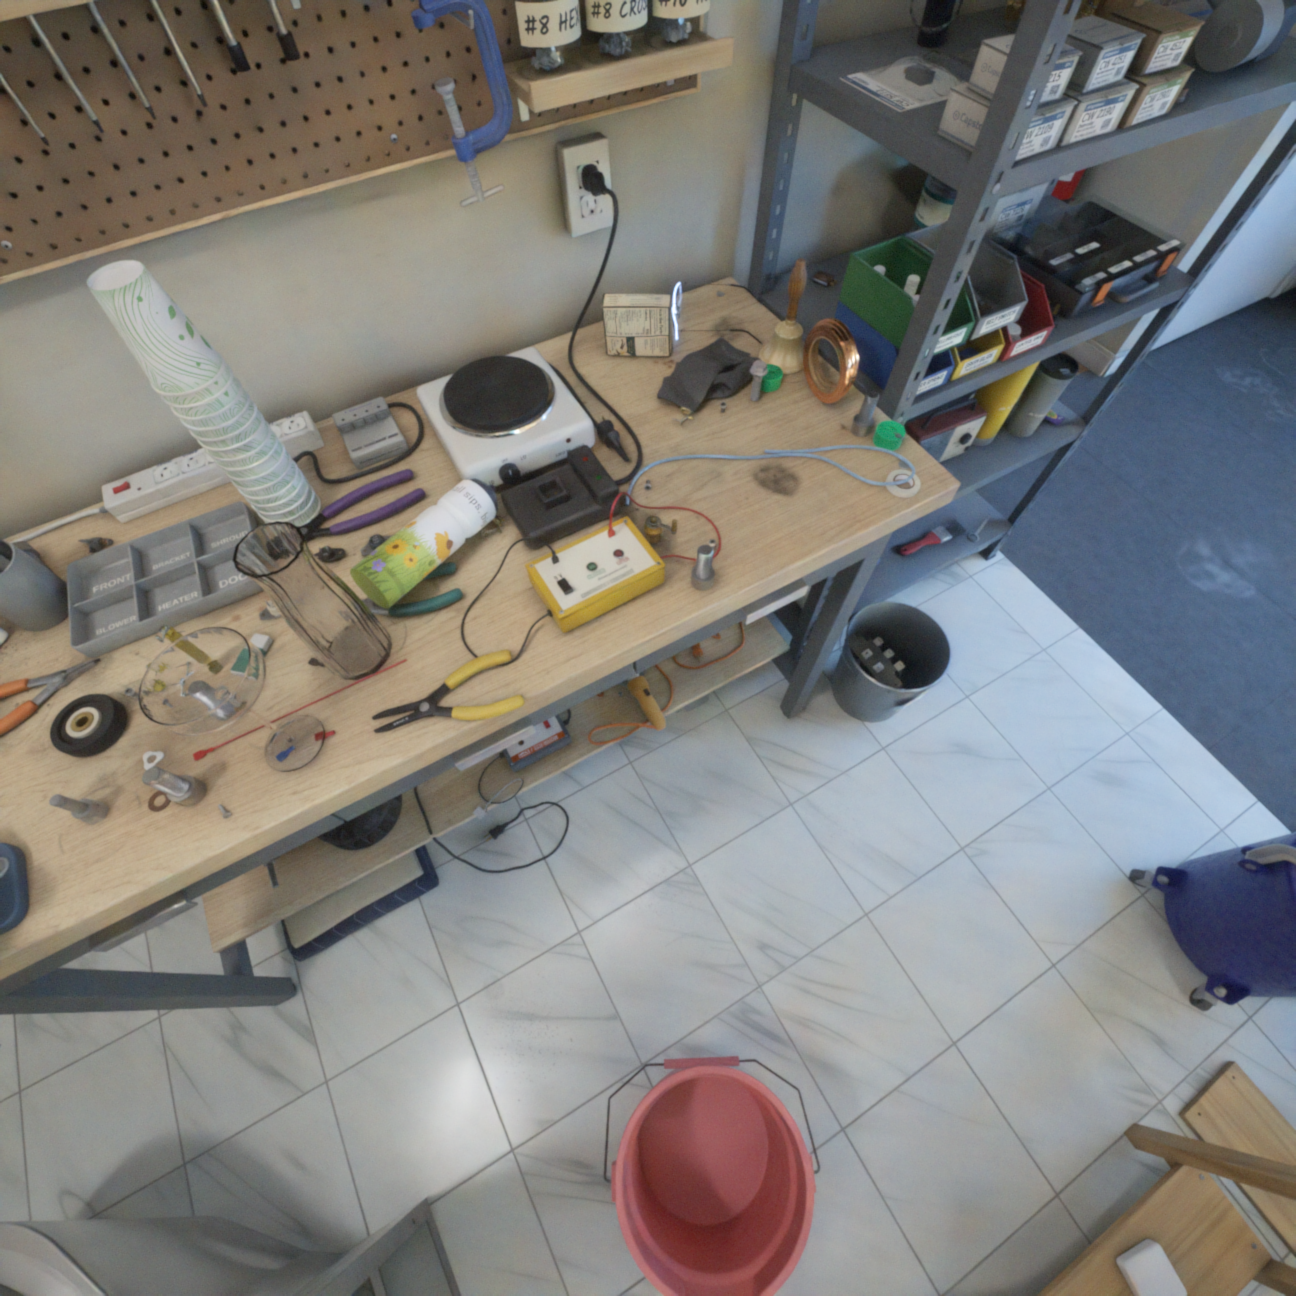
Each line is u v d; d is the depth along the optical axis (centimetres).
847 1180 120.0
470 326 97.7
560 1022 134.0
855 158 108.6
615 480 87.3
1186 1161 108.5
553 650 75.1
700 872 149.1
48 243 63.9
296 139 67.8
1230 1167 98.9
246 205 70.0
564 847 152.3
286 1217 117.9
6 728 69.8
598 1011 135.0
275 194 70.7
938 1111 125.2
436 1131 124.7
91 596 79.5
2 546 73.2
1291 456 214.9
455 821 135.0
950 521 181.6
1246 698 169.4
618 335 98.5
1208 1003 129.8
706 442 92.1
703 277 112.4
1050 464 163.1
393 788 82.1
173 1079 129.1
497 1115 125.9
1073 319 111.2
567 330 107.0
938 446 136.2
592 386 98.6
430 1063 130.5
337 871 130.1
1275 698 169.3
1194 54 87.9
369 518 84.0
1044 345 107.5
